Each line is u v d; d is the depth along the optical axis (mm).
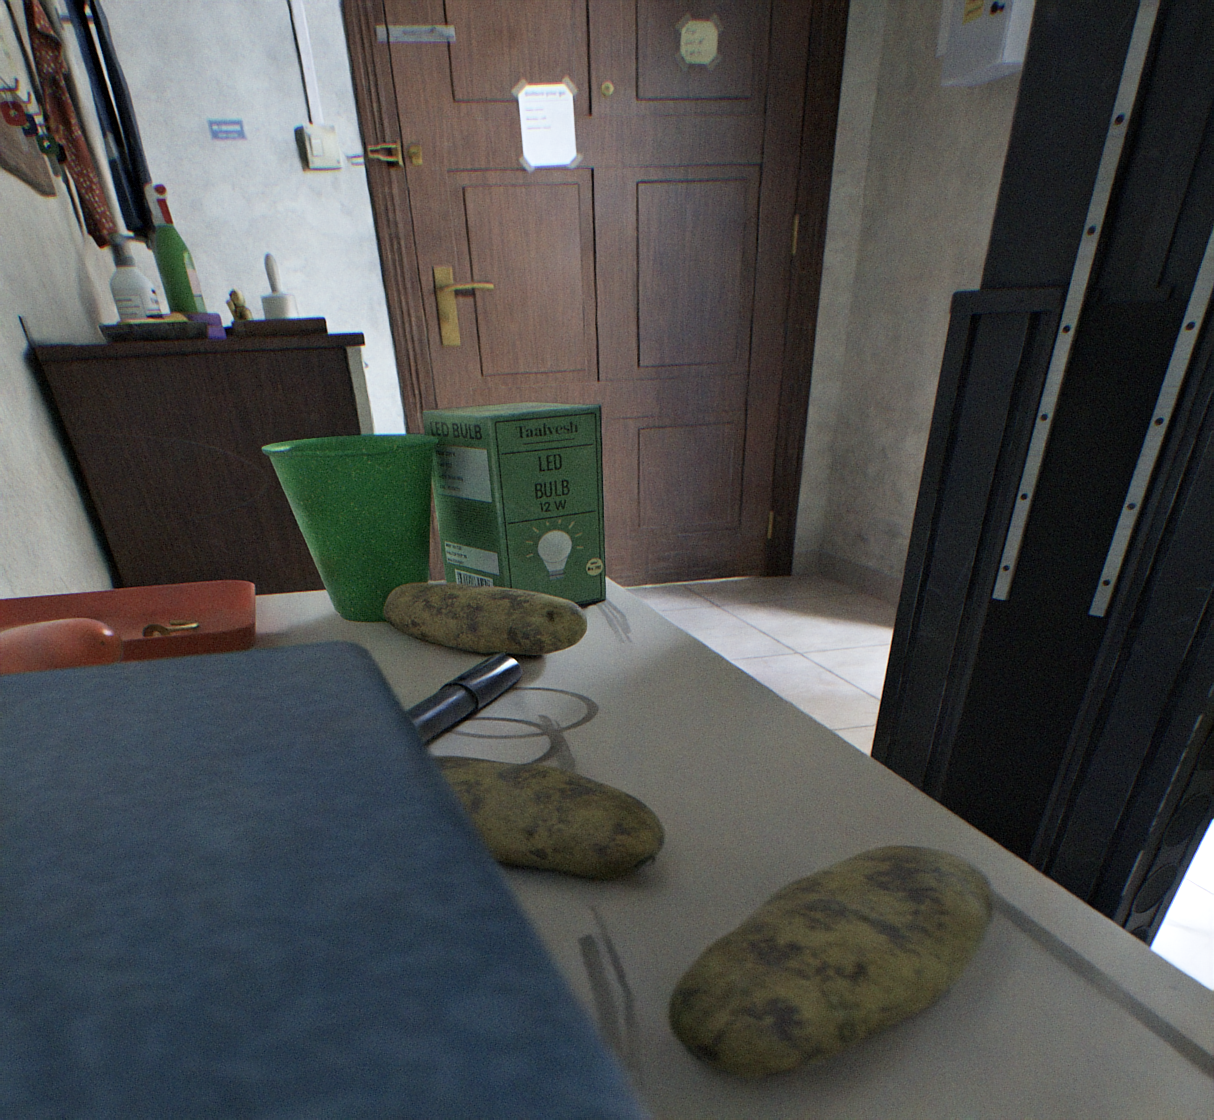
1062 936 254
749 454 3209
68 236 1608
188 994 91
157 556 1281
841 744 372
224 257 2593
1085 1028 222
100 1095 80
